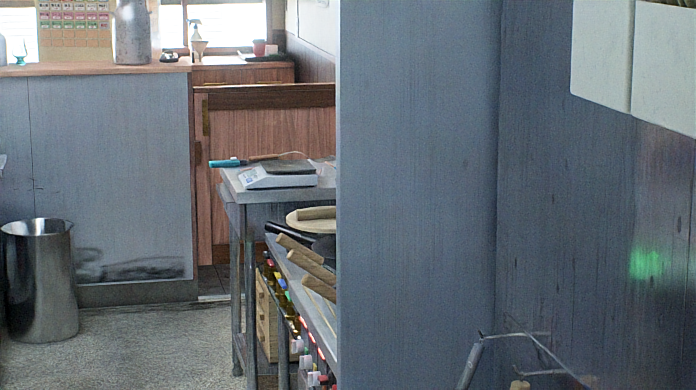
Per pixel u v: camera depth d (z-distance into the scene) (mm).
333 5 6227
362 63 1773
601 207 1466
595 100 1275
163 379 4634
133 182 5396
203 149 5436
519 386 1622
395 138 1807
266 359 4353
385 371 1882
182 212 5470
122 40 5306
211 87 5387
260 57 7314
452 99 1813
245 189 4100
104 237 5420
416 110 1805
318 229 3738
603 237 1465
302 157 5548
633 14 1186
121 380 4624
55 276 4980
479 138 1834
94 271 5442
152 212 5442
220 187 4382
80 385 4576
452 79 1806
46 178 5312
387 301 1858
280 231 3521
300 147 5536
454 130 1824
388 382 1887
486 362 1915
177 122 5381
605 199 1454
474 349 1768
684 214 1264
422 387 1901
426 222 1845
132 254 5462
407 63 1787
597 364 1500
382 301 1857
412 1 1769
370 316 1858
